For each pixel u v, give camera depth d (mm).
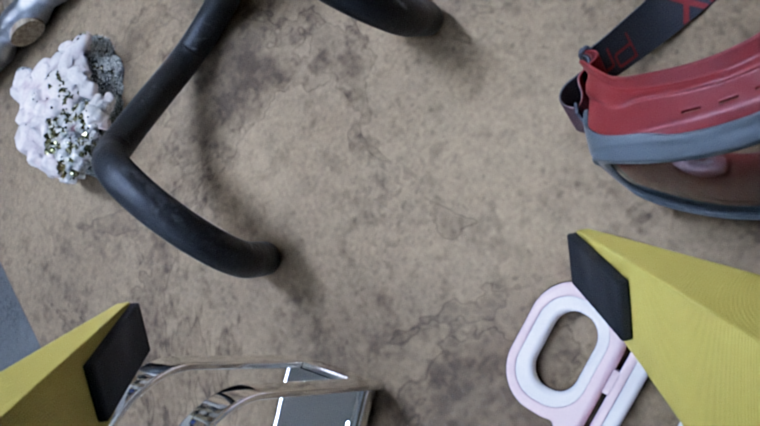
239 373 413
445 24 382
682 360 107
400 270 377
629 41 324
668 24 326
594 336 331
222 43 446
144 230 456
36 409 108
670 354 112
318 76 412
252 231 419
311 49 417
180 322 435
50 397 113
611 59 324
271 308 408
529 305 346
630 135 269
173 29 466
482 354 353
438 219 371
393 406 370
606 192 336
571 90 316
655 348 119
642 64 335
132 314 154
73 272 481
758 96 243
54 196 498
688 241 317
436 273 368
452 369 359
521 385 335
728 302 97
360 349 381
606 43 320
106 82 471
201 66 451
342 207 396
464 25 377
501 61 366
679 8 325
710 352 96
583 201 340
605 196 336
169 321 439
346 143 399
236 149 431
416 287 372
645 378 313
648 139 264
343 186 397
